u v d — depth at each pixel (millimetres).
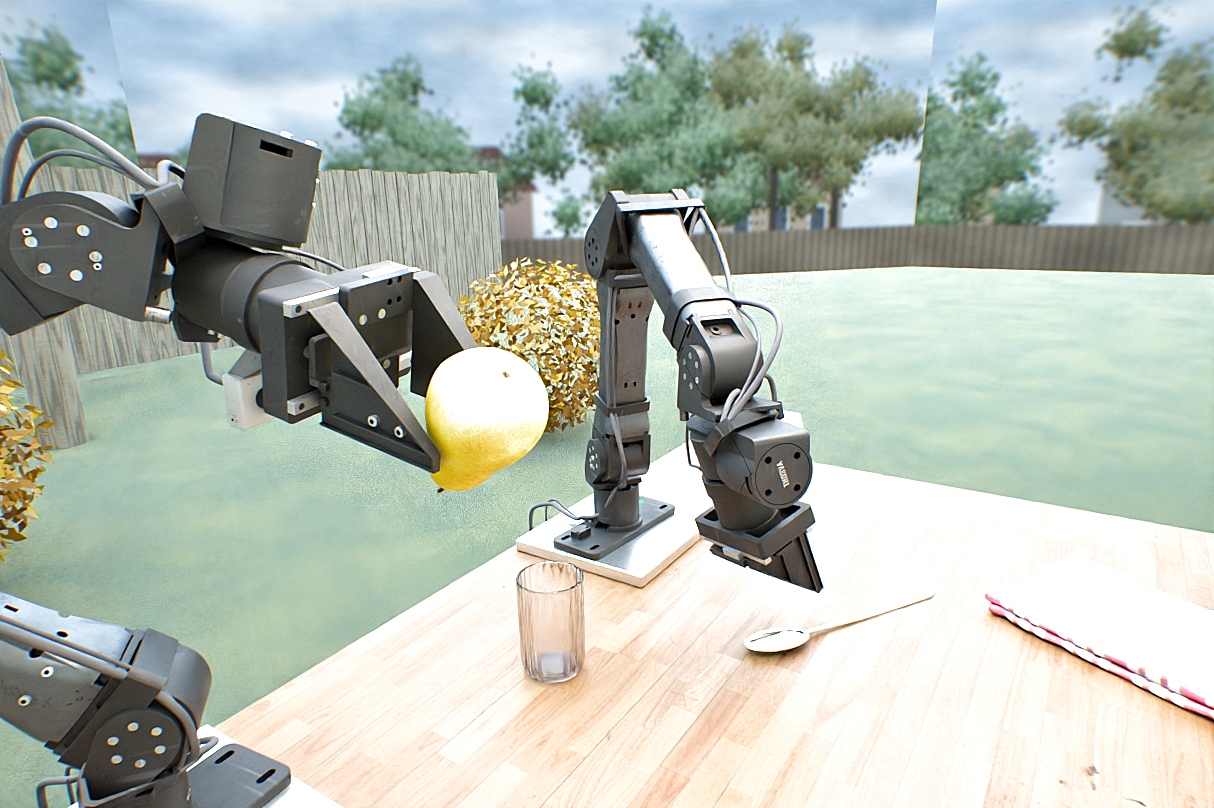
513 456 407
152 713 493
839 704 714
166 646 534
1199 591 901
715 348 682
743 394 665
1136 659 740
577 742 672
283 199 451
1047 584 885
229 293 442
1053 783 622
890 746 662
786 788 618
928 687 737
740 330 706
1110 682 743
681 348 733
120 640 518
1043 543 1020
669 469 1306
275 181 445
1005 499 1159
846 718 696
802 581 772
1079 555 918
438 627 851
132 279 428
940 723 689
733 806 601
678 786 621
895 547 1014
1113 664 755
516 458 414
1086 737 672
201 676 544
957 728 682
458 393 389
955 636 817
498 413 388
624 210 790
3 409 2425
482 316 3924
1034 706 710
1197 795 612
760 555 709
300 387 421
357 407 416
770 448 638
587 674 763
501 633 837
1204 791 616
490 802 610
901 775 630
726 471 674
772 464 641
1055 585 885
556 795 615
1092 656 767
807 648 799
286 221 456
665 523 1058
